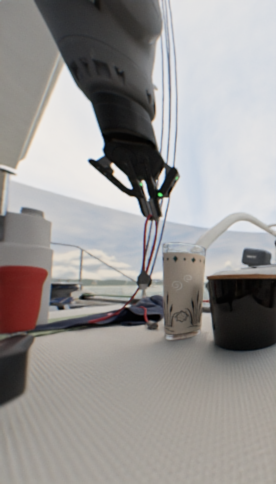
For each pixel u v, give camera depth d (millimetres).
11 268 207
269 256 2343
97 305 967
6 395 80
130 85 219
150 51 236
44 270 233
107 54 198
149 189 270
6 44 672
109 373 152
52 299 756
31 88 822
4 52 695
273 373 148
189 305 250
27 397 120
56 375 150
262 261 2229
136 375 148
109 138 238
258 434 88
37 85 810
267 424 94
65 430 92
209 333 272
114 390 127
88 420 99
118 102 218
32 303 219
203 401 114
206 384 133
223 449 81
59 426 95
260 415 101
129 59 213
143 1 196
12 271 207
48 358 186
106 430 92
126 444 84
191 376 145
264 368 157
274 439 85
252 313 194
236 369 156
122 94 223
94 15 185
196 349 206
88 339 250
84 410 107
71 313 494
